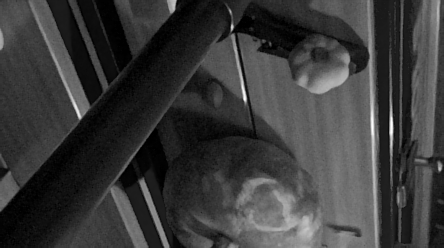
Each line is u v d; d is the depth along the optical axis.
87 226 0.749
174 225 0.627
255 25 0.510
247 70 0.566
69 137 0.228
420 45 0.703
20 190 0.210
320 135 0.584
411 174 0.639
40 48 0.554
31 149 0.681
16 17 0.539
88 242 0.777
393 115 0.552
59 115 0.613
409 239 0.867
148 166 0.762
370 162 0.580
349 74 0.501
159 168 0.788
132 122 0.239
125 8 0.577
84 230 0.759
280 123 0.595
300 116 0.578
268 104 0.584
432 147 0.924
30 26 0.539
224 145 0.581
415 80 0.699
